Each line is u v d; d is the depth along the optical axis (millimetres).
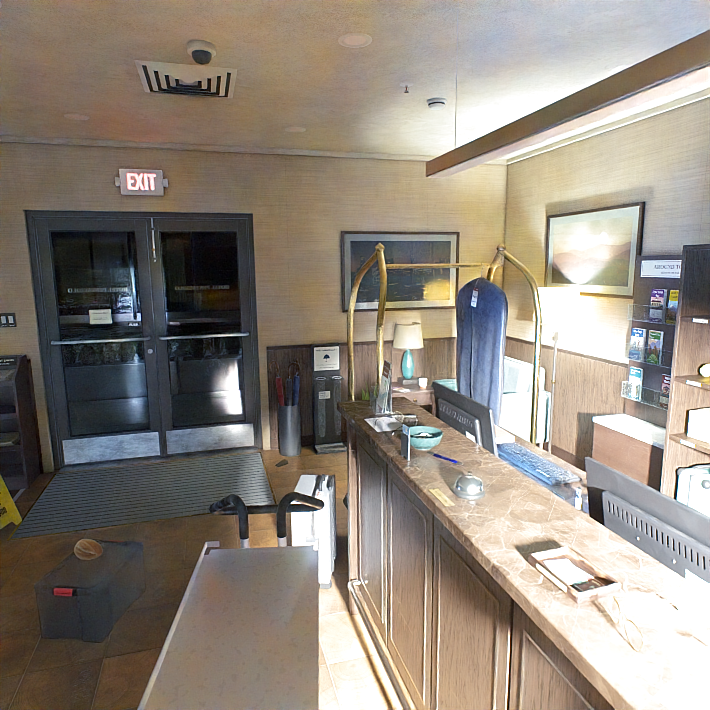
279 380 4795
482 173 5152
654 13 2161
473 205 5180
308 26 2244
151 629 2543
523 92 3145
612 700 805
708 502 2832
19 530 3511
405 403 2432
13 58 2551
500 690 1295
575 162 4265
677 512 1125
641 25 2270
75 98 3164
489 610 1326
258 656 1127
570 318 4112
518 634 1203
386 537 2114
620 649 874
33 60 2578
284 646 1156
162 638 2481
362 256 4942
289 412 4745
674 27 2293
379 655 2064
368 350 5114
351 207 4852
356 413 2278
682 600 999
